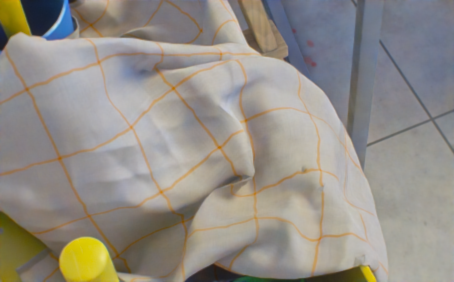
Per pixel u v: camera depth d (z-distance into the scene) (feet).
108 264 1.526
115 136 1.587
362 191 1.895
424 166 4.690
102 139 1.572
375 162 4.721
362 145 4.051
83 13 2.083
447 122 4.823
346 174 1.825
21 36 1.437
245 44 1.839
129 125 1.611
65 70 1.488
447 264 4.396
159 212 1.690
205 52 1.711
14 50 1.437
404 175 4.670
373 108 4.899
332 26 5.214
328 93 4.969
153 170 1.667
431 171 4.672
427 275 4.372
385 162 4.717
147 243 1.805
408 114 4.865
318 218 1.635
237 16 5.297
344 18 5.239
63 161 1.575
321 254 1.580
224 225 1.596
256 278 1.680
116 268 1.815
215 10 1.894
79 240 1.534
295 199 1.671
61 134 1.540
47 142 1.550
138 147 1.630
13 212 1.636
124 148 1.606
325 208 1.629
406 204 4.581
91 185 1.615
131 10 2.154
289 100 1.756
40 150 1.562
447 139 4.767
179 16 2.086
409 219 4.536
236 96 1.740
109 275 1.543
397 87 4.962
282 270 1.590
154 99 1.688
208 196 1.656
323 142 1.717
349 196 1.810
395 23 5.197
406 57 5.065
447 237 4.471
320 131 1.731
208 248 1.577
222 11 1.887
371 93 3.725
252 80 1.733
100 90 1.561
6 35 2.075
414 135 4.793
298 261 1.575
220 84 1.688
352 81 3.705
